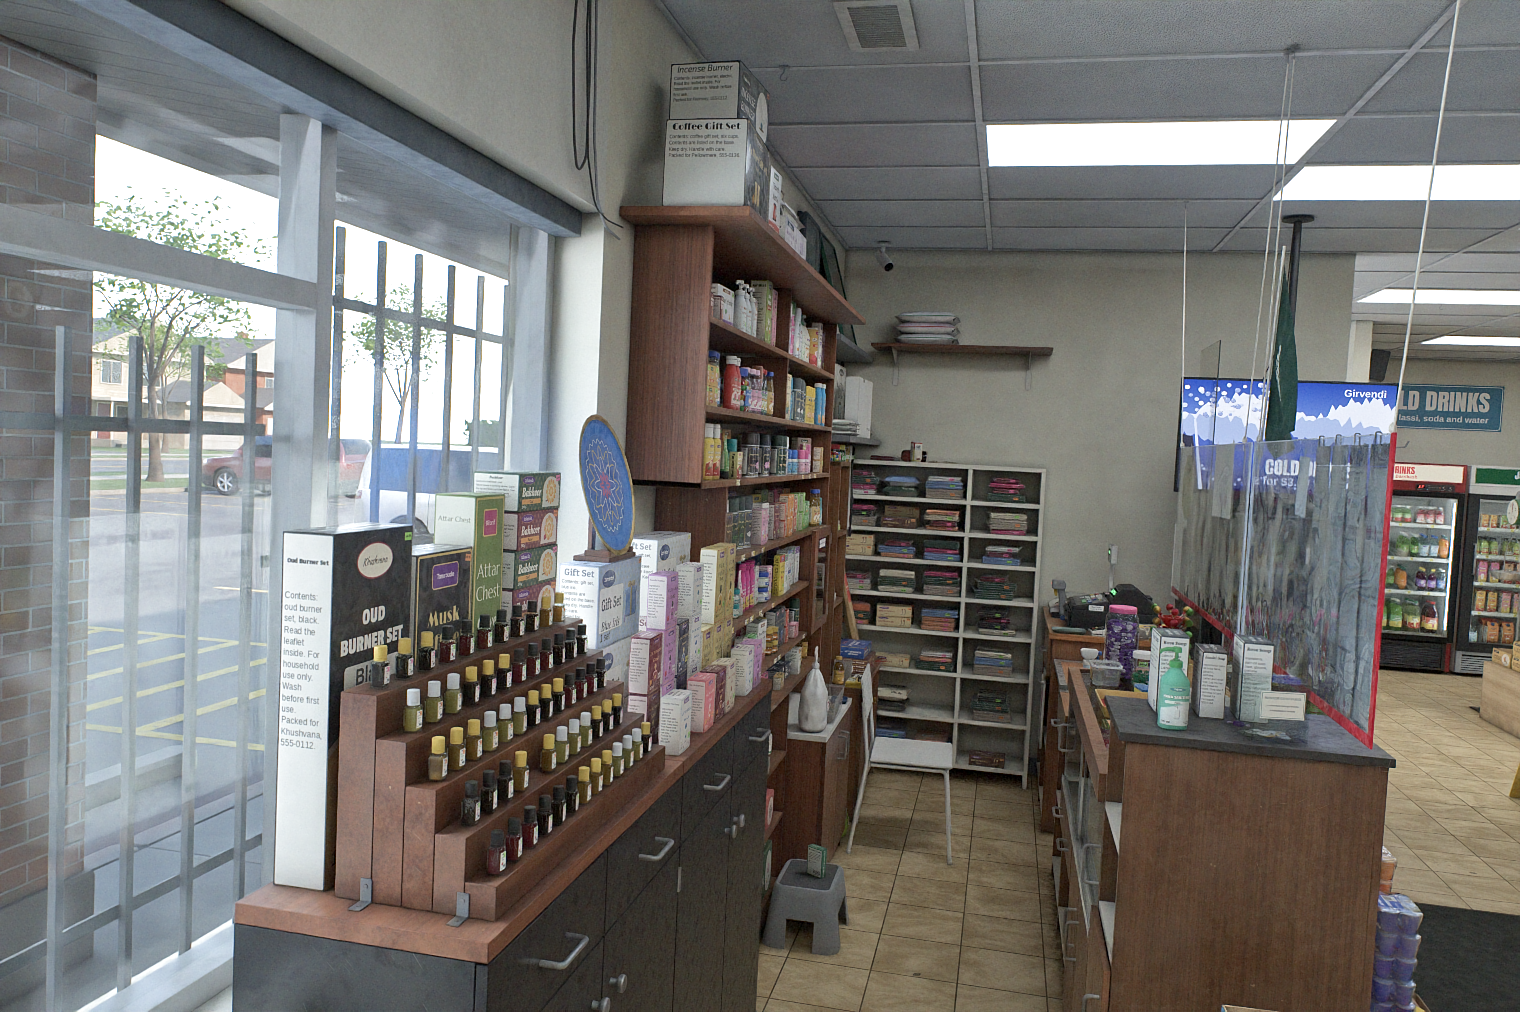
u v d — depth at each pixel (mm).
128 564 1603
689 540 3085
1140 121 3821
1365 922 2332
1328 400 5131
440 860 1517
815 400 4831
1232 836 2384
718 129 2774
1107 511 6247
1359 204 4868
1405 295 7176
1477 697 9331
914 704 6472
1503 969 4120
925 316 6155
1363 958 2336
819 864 4127
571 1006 1749
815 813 4375
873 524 6236
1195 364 6112
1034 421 6316
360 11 1692
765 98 3111
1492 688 8350
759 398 3649
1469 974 4064
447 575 1873
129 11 1353
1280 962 2373
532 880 1618
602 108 2674
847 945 4066
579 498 2772
